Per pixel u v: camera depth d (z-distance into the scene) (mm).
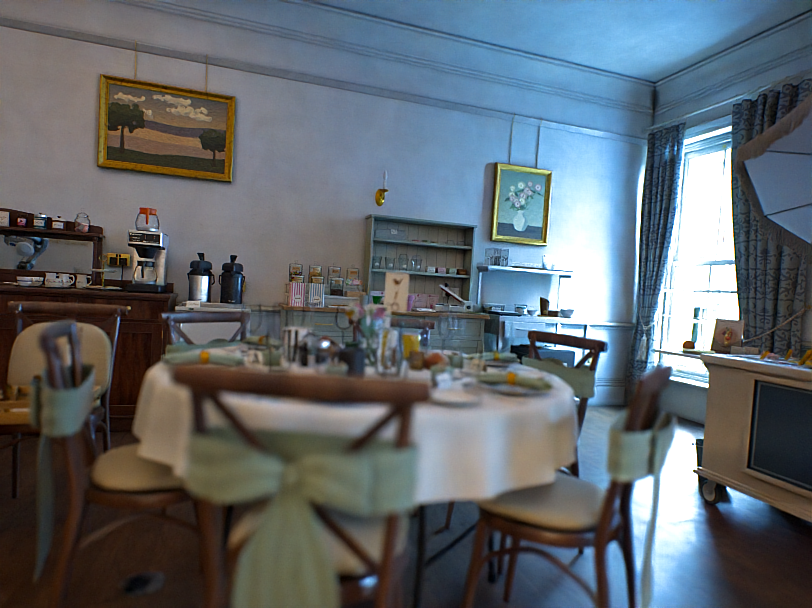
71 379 1623
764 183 2813
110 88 3684
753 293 3986
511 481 1302
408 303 4034
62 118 3623
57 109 3611
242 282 3805
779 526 2525
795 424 2314
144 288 3452
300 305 3763
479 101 4627
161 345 3414
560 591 1847
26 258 3554
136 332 3360
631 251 5258
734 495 2910
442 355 1890
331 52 4187
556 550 2147
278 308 4148
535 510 1349
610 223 5156
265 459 891
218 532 1001
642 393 1148
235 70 3964
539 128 4826
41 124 3586
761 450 2456
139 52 3751
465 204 4642
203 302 3649
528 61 4612
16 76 3524
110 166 3694
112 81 3682
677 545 2258
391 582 989
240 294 3784
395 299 1975
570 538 1298
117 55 3708
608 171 5112
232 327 3533
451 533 2242
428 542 2149
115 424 3381
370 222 4187
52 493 1532
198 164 3897
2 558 1842
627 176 5188
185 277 3937
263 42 4017
